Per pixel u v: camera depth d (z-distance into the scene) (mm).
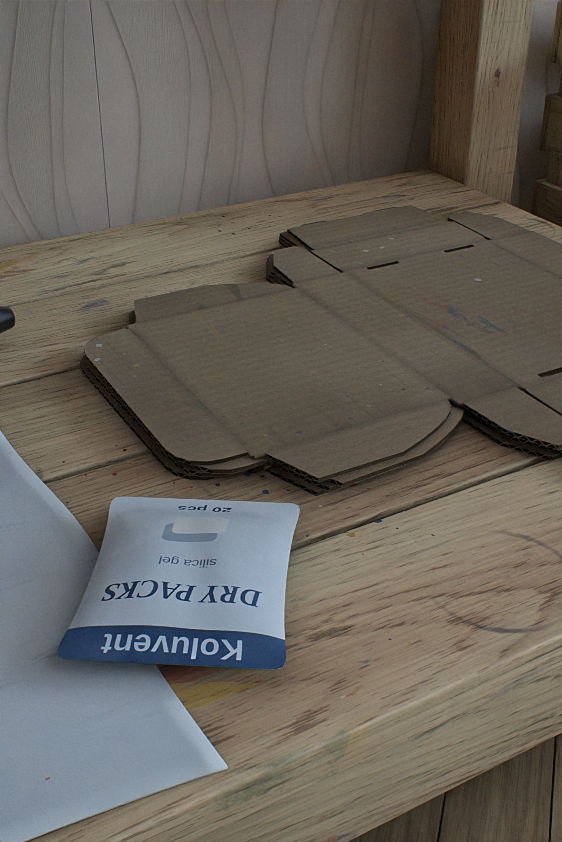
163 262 784
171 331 654
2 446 557
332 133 954
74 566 469
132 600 424
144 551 447
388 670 416
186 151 888
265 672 415
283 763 377
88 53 809
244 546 452
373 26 926
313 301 694
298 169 952
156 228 846
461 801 604
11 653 421
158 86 850
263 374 605
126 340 643
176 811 358
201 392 587
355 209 886
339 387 592
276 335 650
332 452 533
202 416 564
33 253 799
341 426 556
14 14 769
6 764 372
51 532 491
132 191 879
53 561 472
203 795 364
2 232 838
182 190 903
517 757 631
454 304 690
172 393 586
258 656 406
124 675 411
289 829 424
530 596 455
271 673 415
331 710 398
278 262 752
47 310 710
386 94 964
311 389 590
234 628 414
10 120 802
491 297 700
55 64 800
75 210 861
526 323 665
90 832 351
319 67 917
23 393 610
